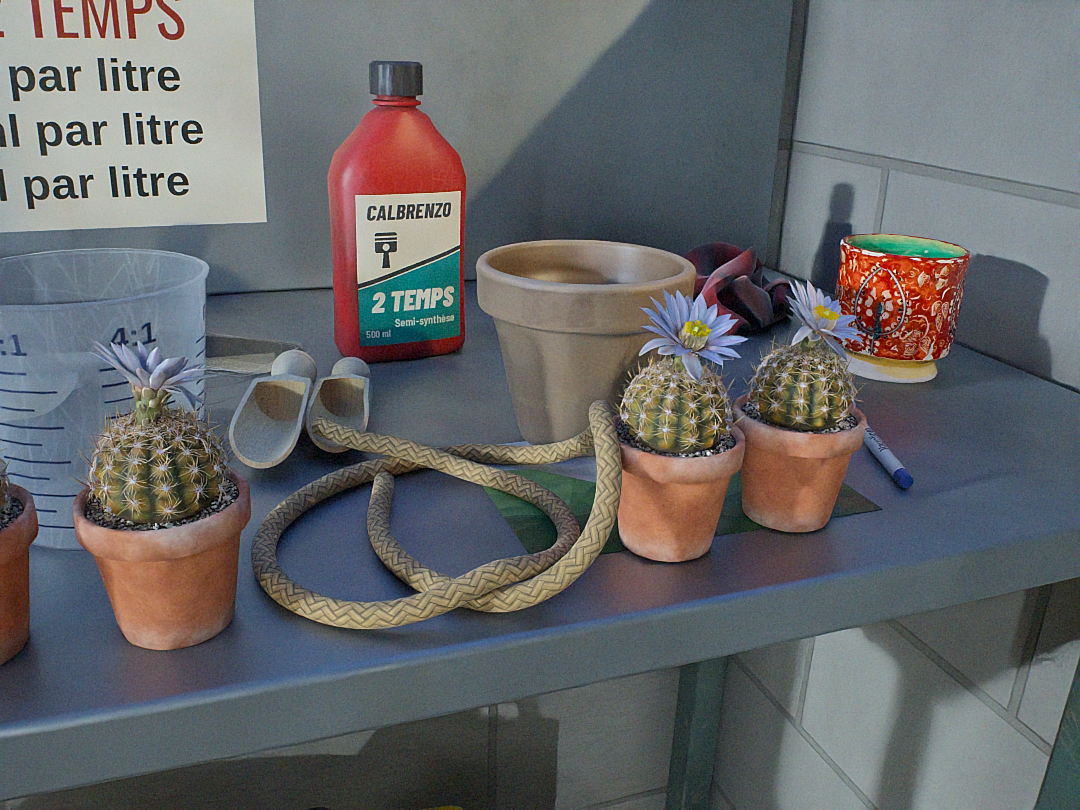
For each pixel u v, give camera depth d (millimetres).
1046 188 667
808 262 938
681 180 905
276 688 322
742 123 907
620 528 414
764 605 389
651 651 376
